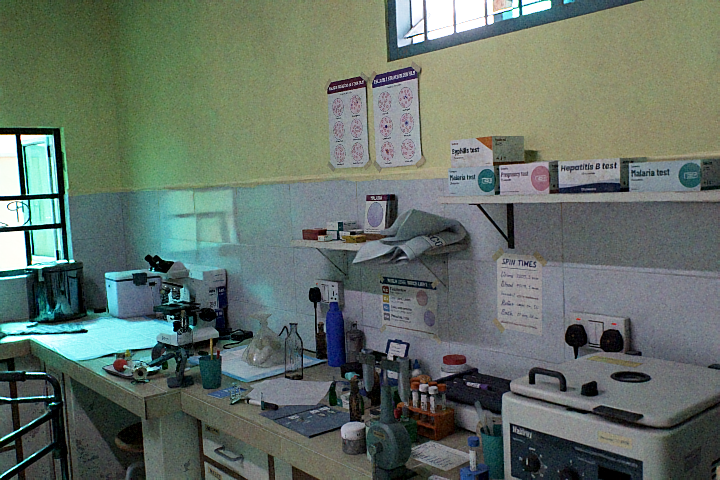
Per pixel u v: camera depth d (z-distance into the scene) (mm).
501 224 1929
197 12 3163
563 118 1759
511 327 1933
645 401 1216
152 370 2433
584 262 1739
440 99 2074
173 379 2321
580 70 1711
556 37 1754
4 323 3597
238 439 2091
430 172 2113
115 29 3905
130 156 3904
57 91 3803
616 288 1679
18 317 3711
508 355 1953
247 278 3017
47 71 3766
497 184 1751
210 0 3061
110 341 3013
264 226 2872
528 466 1299
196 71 3222
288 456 1787
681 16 1510
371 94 2308
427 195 2138
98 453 3023
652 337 1619
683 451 1156
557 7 1753
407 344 2155
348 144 2414
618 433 1168
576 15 1715
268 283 2889
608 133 1667
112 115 3996
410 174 2182
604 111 1671
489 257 1972
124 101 3903
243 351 2679
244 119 2936
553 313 1824
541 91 1802
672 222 1558
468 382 1826
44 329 3345
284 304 2811
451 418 1733
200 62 3184
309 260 2649
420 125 2147
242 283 3056
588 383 1268
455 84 2022
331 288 2507
